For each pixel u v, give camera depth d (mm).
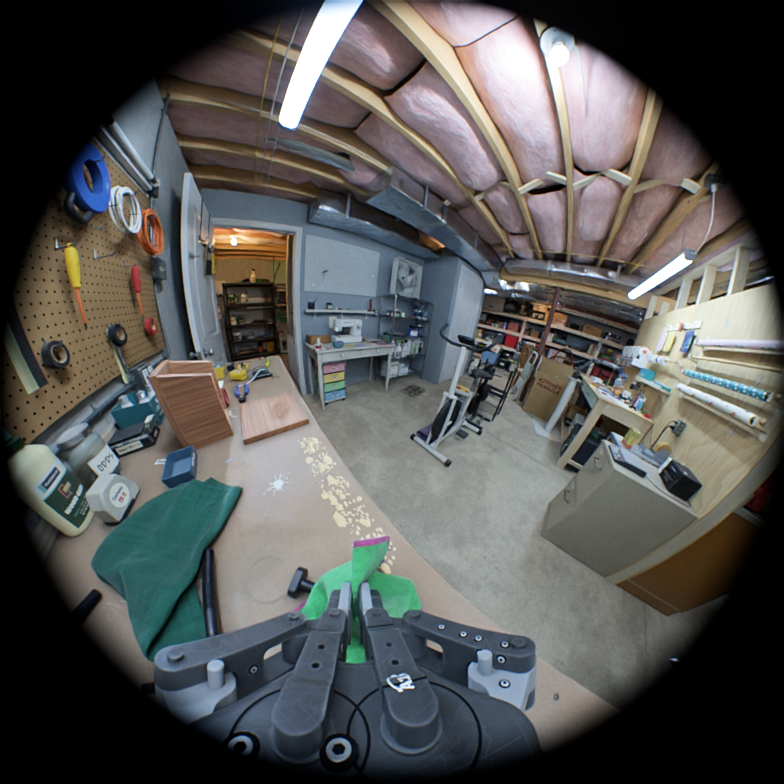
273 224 1182
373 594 74
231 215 906
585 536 599
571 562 615
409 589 139
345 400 2299
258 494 241
